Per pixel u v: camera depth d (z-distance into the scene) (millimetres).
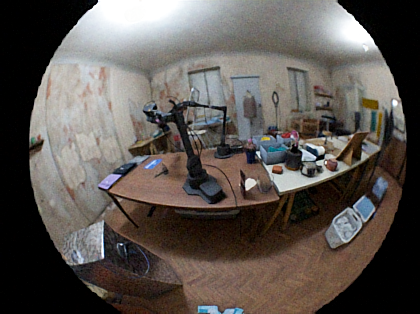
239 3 526
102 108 1227
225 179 667
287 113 2919
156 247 719
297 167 585
